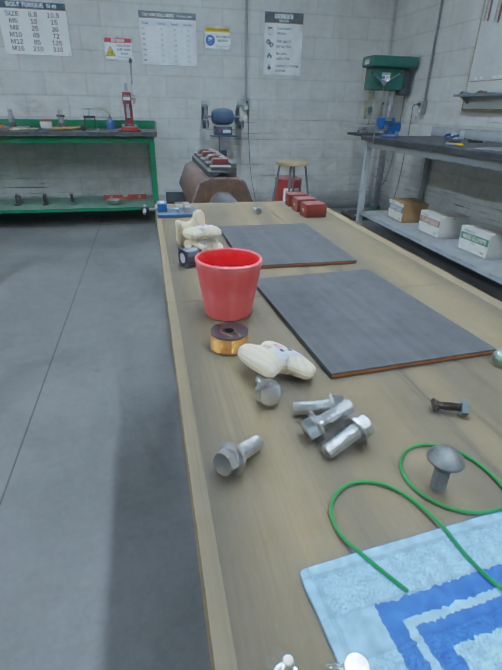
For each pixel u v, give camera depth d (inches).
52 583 44.75
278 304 29.57
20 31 162.53
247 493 15.45
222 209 58.80
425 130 172.92
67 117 178.06
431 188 172.25
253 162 201.36
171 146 191.07
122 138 162.73
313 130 200.60
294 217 55.14
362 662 10.56
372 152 210.93
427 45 167.46
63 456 60.97
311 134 201.21
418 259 40.27
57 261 137.15
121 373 80.18
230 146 196.16
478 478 16.26
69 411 69.97
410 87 180.22
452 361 23.87
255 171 203.36
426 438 18.20
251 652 10.93
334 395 19.13
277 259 38.43
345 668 10.45
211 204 61.73
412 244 161.34
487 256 119.45
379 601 11.94
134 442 63.75
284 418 19.23
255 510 14.80
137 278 124.71
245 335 23.92
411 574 12.66
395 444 17.84
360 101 199.23
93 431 65.76
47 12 161.71
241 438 18.02
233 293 26.52
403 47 182.67
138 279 124.00
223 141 177.69
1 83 168.49
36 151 181.15
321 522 14.41
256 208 56.37
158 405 71.75
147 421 68.05
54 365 82.27
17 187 185.59
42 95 172.96
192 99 184.63
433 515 14.44
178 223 40.51
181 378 21.94
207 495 15.34
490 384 21.90
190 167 91.01
